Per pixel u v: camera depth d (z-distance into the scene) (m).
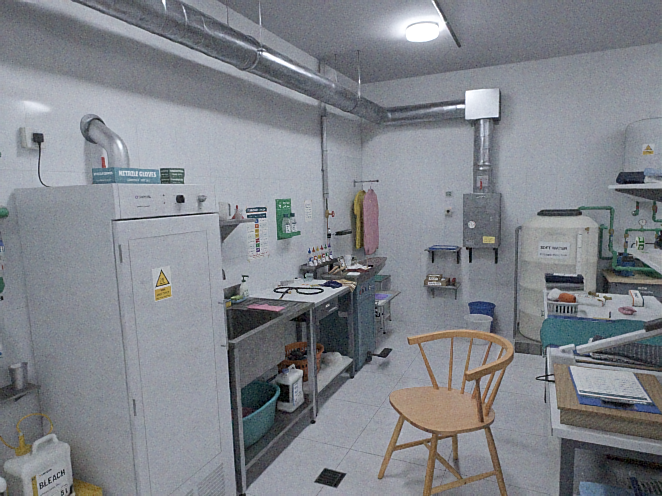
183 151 2.815
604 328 2.371
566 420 1.450
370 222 5.386
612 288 4.233
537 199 4.895
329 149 4.806
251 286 3.529
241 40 2.618
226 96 3.201
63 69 2.101
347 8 3.278
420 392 2.551
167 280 1.906
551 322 2.493
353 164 5.423
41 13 2.002
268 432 2.800
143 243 1.785
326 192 4.635
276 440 2.750
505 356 2.209
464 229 4.946
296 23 3.534
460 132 5.146
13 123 1.900
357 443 2.950
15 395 1.802
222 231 3.178
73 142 2.147
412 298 5.632
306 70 3.367
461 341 4.885
